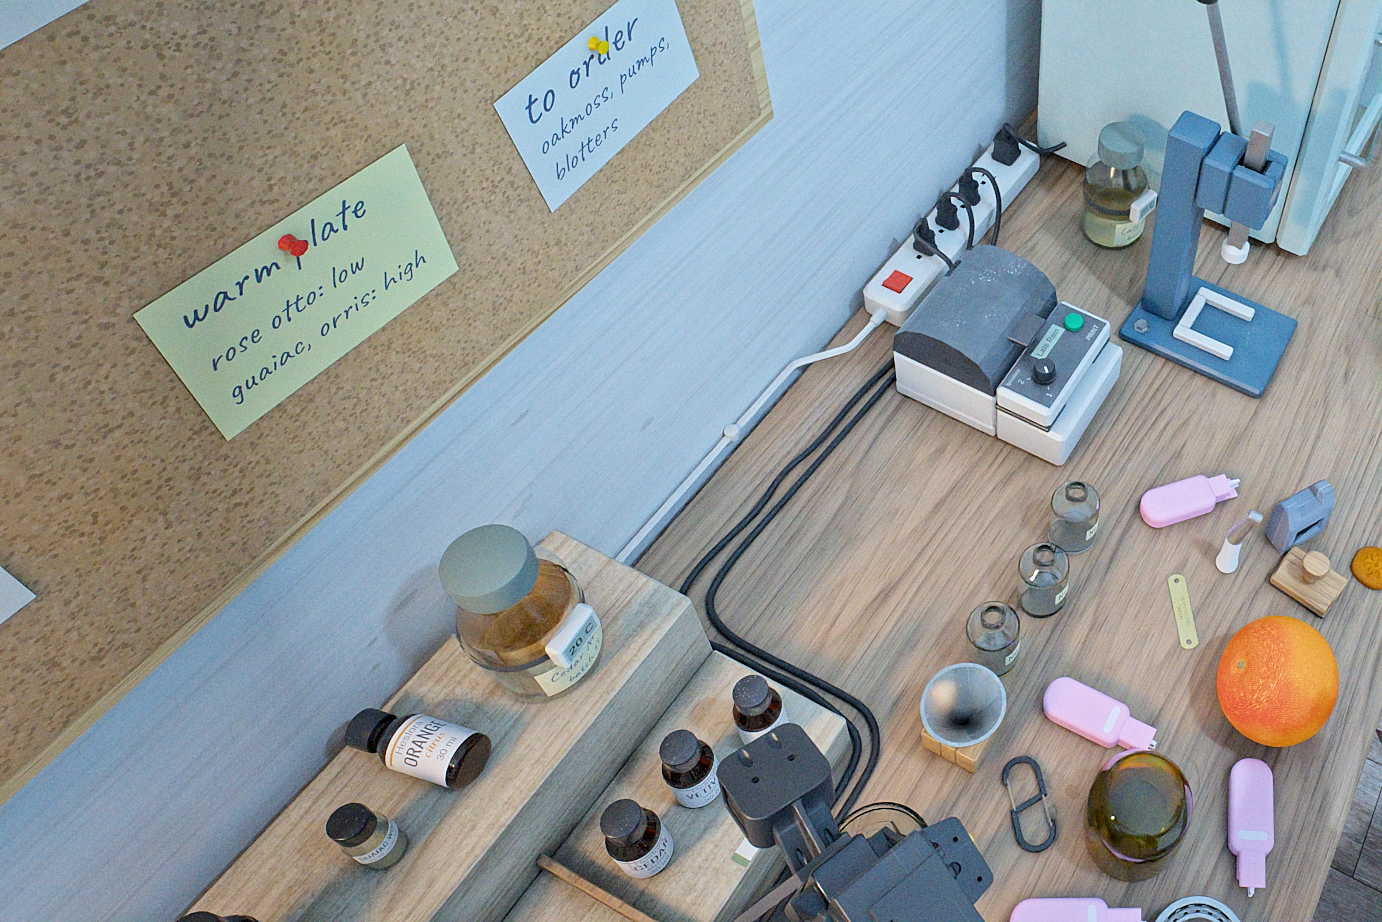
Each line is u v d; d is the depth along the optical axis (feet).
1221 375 3.867
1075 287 4.075
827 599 3.230
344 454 2.152
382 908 2.254
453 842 2.342
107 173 1.587
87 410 1.689
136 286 1.683
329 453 2.120
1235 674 3.017
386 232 2.040
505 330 2.410
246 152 1.754
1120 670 3.218
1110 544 3.460
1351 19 3.475
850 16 3.222
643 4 2.400
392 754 2.342
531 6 2.139
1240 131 3.507
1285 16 3.564
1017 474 3.567
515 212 2.305
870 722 3.018
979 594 3.302
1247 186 3.374
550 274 2.468
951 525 3.426
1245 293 4.168
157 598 1.914
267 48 1.721
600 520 3.075
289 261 1.889
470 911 2.380
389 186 2.008
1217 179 3.405
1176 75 3.901
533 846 2.509
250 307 1.858
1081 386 3.601
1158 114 4.053
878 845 1.893
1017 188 4.280
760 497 3.398
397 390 2.208
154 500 1.841
